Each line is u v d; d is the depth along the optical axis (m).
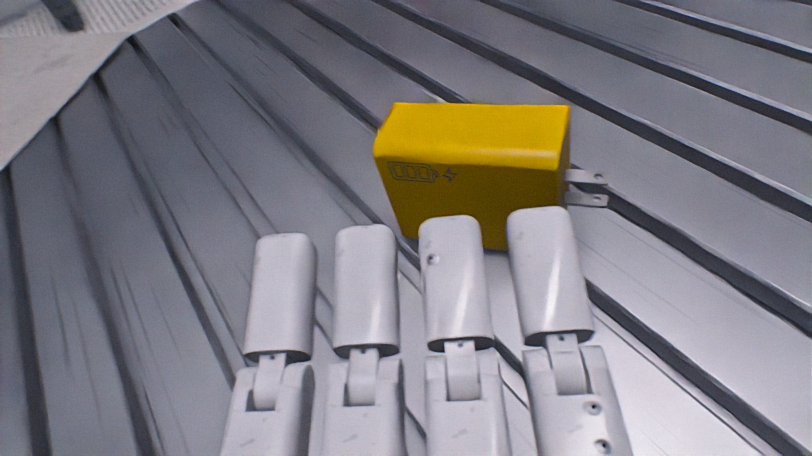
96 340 0.250
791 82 0.241
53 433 0.222
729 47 0.267
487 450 0.088
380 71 0.335
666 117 0.247
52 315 0.269
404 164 0.195
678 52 0.274
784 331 0.173
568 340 0.100
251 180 0.298
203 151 0.350
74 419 0.224
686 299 0.188
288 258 0.117
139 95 0.400
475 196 0.196
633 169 0.232
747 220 0.202
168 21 0.480
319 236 0.256
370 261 0.113
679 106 0.249
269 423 0.098
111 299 0.282
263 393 0.104
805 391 0.160
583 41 0.313
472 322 0.103
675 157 0.231
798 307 0.179
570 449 0.086
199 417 0.209
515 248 0.110
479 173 0.185
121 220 0.305
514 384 0.197
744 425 0.169
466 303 0.105
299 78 0.356
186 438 0.204
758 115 0.234
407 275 0.242
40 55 0.486
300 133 0.315
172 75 0.408
